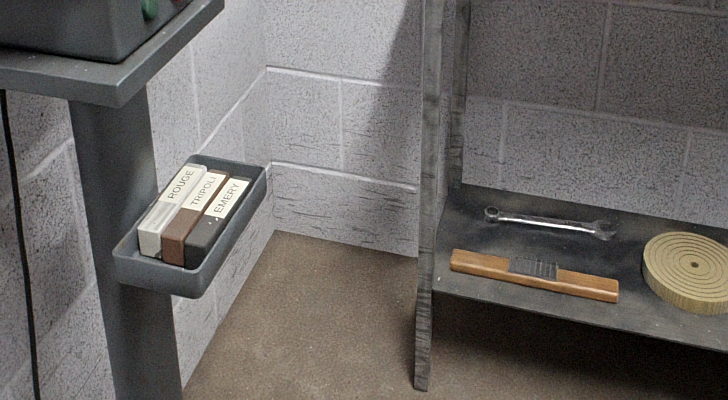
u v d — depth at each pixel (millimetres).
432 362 1716
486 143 1828
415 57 1798
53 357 1202
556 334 1784
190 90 1549
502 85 1764
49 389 1201
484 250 1647
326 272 1959
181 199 925
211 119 1653
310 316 1832
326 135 1945
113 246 921
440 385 1663
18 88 771
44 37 776
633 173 1753
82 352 1277
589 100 1719
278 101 1948
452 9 1730
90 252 1271
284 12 1851
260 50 1874
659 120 1691
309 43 1863
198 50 1563
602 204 1803
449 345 1757
